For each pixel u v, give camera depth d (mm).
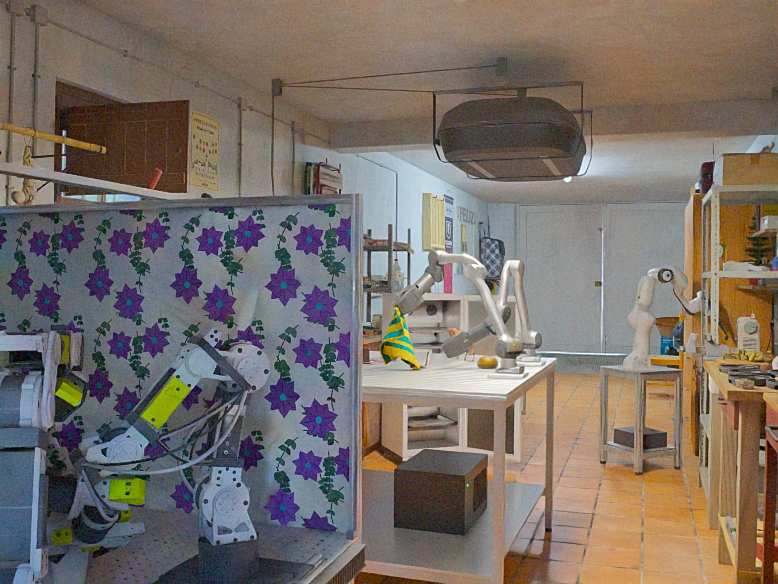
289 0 3336
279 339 1708
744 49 3947
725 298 5525
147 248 1815
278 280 1708
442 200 8868
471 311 5206
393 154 7453
